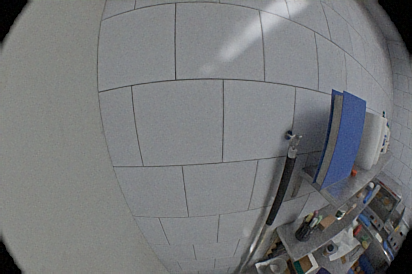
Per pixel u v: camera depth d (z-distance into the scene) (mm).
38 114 94
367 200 388
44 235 64
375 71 265
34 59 57
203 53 256
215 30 238
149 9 201
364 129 284
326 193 258
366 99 324
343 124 204
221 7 215
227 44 251
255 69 275
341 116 197
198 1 206
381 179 472
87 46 178
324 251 500
